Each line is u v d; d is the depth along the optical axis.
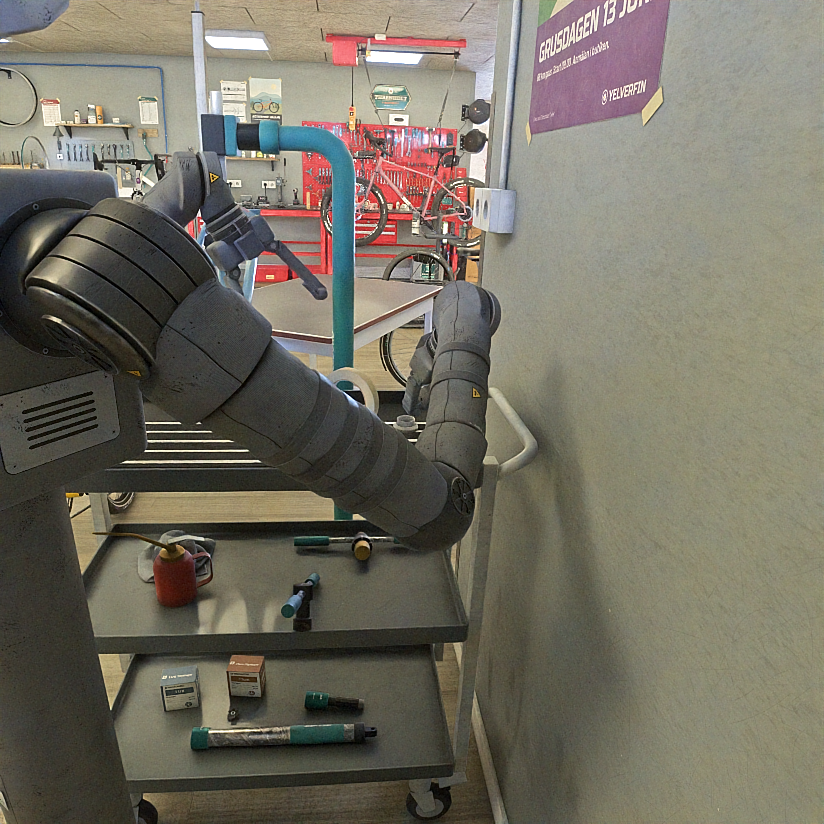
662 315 0.642
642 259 0.685
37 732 0.664
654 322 0.659
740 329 0.512
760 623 0.484
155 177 7.460
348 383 1.552
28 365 0.486
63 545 0.649
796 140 0.442
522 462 0.969
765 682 0.476
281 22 5.323
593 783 0.810
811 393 0.431
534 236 1.080
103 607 1.094
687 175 0.591
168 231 0.425
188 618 1.081
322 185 7.696
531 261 1.098
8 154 7.170
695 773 0.570
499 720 1.315
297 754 1.219
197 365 0.443
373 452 0.551
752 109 0.491
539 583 1.051
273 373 0.485
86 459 0.550
